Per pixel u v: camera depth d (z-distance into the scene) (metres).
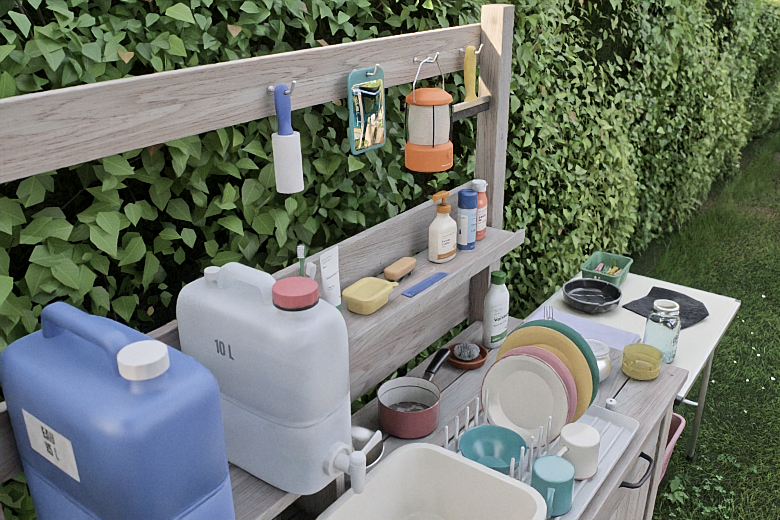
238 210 1.698
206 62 1.550
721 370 3.357
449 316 1.962
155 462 0.803
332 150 1.710
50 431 0.843
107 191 1.365
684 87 4.139
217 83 1.135
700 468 2.690
